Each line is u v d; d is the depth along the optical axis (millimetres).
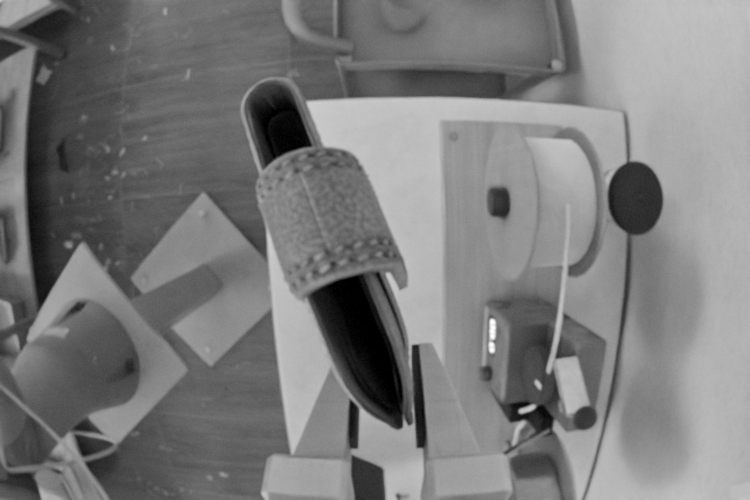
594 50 562
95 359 612
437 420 93
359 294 152
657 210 408
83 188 1364
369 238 73
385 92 923
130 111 1331
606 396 562
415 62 600
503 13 609
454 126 489
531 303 494
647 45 419
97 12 1253
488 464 78
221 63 1320
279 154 102
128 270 1416
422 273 525
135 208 1384
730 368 310
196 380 1484
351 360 94
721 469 286
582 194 330
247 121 87
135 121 1337
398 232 518
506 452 373
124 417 739
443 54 619
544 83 785
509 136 365
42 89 1289
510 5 607
